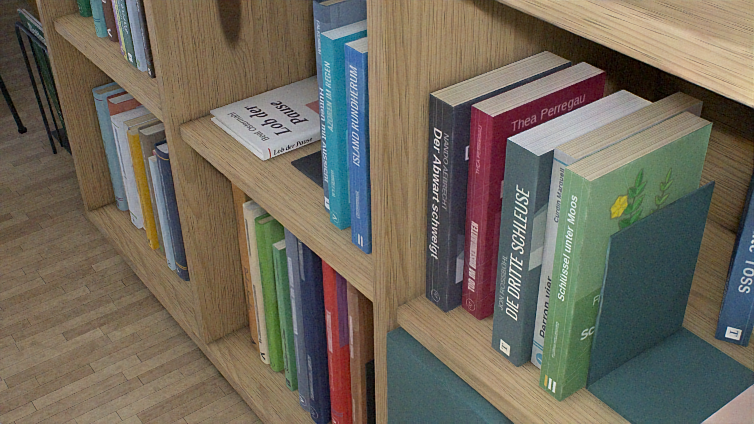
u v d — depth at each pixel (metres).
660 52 0.407
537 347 0.677
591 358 0.648
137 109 1.350
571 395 0.661
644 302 0.657
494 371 0.683
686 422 0.632
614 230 0.593
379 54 0.618
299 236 0.856
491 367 0.687
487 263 0.702
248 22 1.012
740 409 0.589
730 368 0.675
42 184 1.763
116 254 1.568
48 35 1.293
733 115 0.783
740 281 0.672
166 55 0.968
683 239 0.650
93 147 1.417
